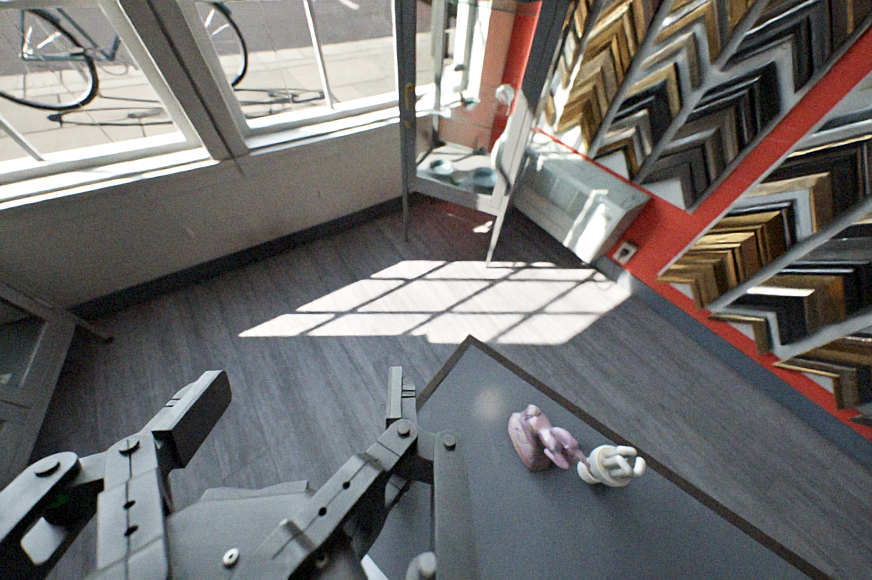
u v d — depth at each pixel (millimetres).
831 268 1101
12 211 1071
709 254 1361
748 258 1260
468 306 1649
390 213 2073
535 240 2000
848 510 1205
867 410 1210
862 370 1158
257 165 1395
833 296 1124
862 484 1261
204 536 91
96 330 1345
